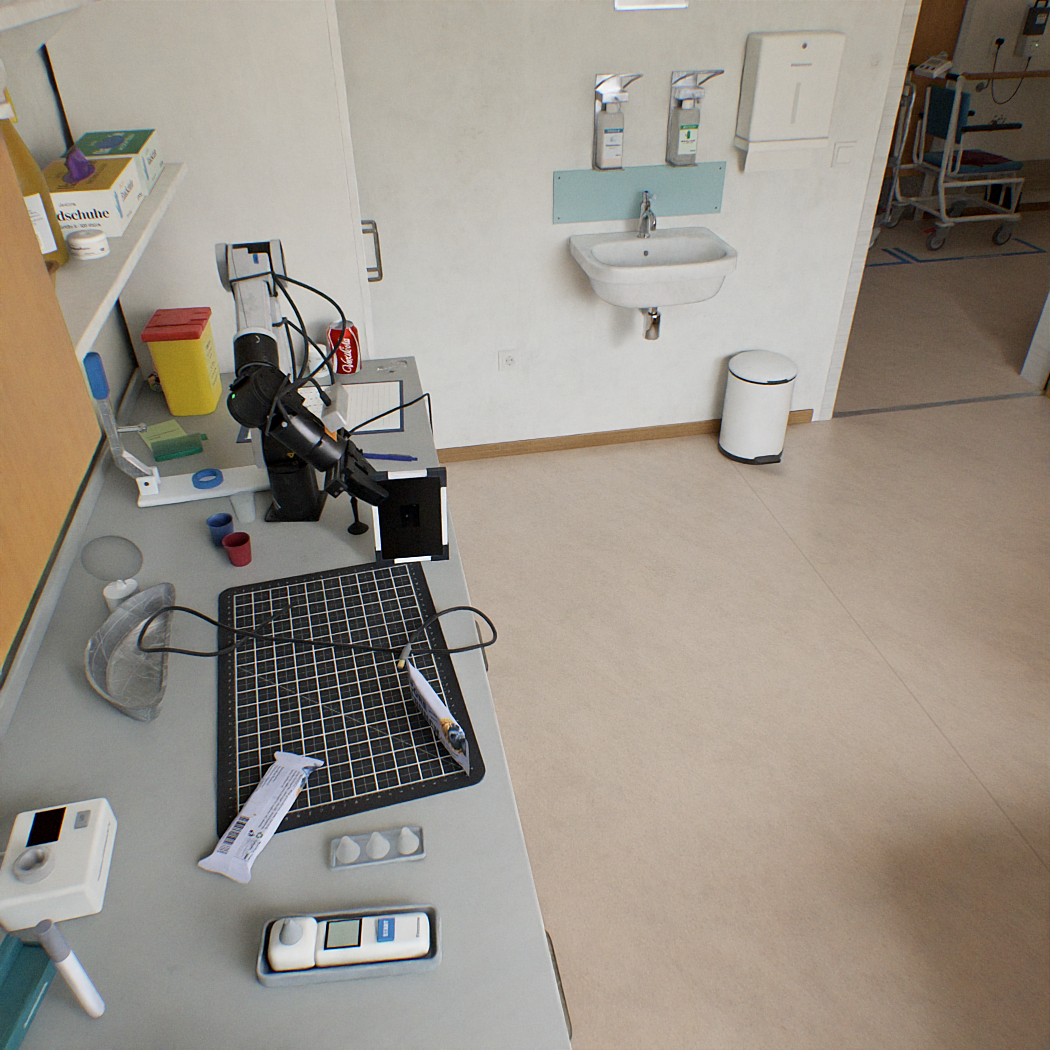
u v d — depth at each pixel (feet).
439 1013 2.527
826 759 6.954
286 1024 2.506
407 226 9.201
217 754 3.321
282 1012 2.534
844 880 6.071
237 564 4.302
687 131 8.949
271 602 4.071
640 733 7.200
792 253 10.258
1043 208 20.091
